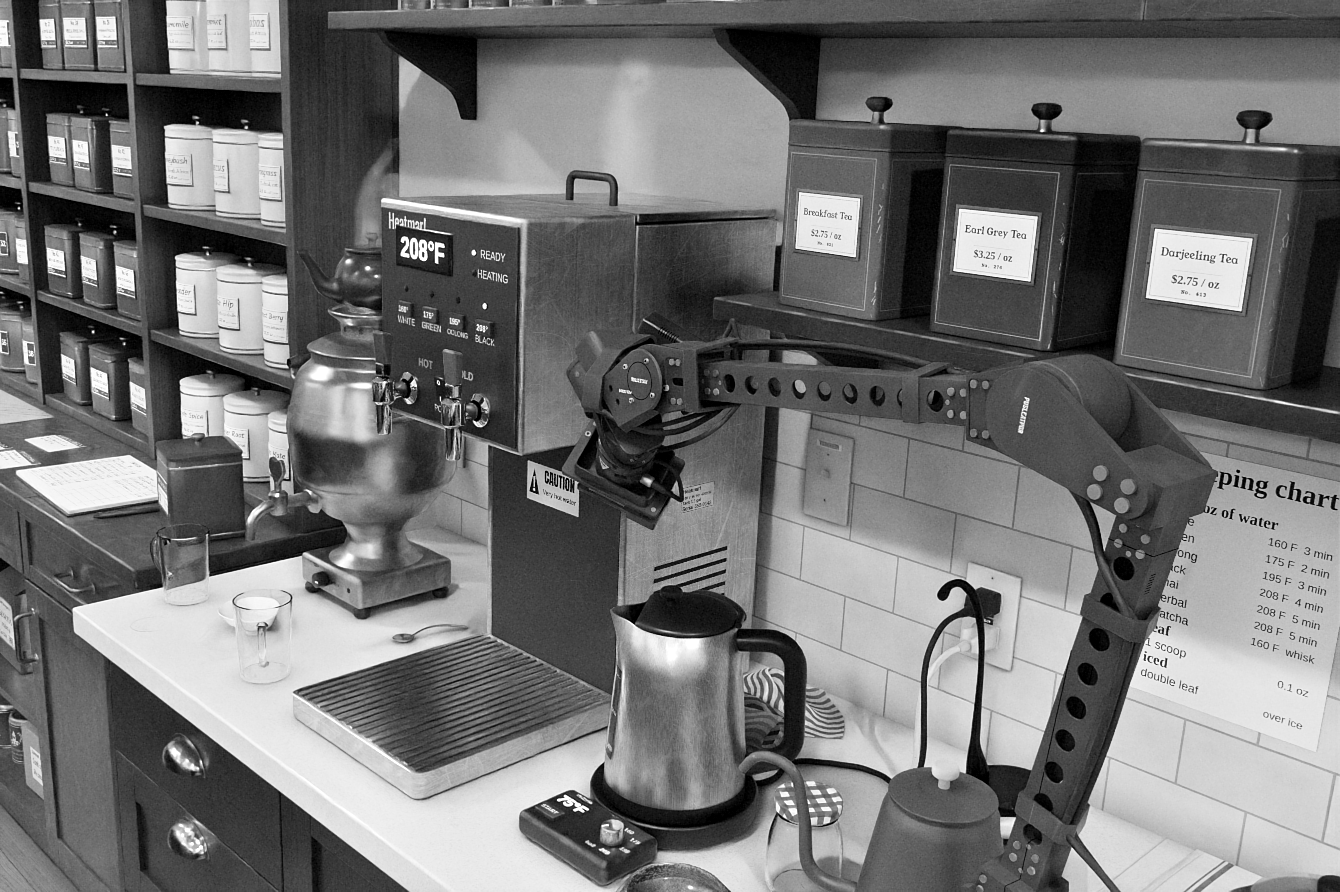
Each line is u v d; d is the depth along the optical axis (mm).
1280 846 1327
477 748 1529
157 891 1933
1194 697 1368
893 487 1605
